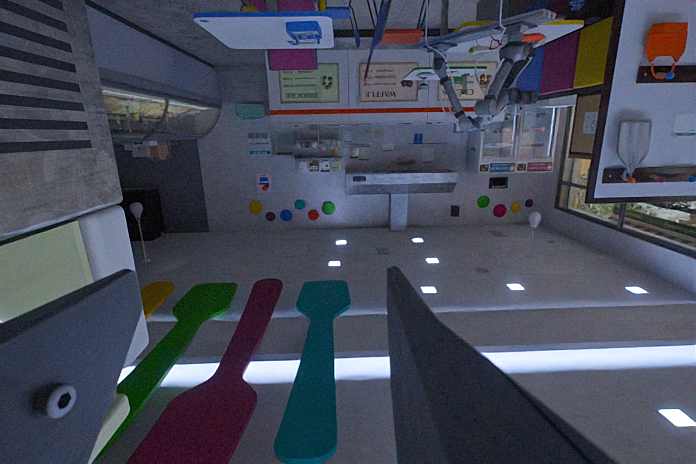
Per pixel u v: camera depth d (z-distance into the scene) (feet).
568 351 11.158
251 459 7.651
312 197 24.093
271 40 6.328
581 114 8.908
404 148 23.455
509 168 21.689
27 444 0.213
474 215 24.841
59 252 1.370
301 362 9.583
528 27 5.324
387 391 9.582
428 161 23.731
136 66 13.047
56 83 1.326
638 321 11.731
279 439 6.745
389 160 23.626
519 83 11.445
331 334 11.005
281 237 22.943
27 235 1.256
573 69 8.809
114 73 11.655
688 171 6.204
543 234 22.543
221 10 12.112
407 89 15.158
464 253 19.326
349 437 8.158
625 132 5.857
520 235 22.420
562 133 22.325
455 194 24.397
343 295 13.605
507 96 5.475
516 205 24.740
